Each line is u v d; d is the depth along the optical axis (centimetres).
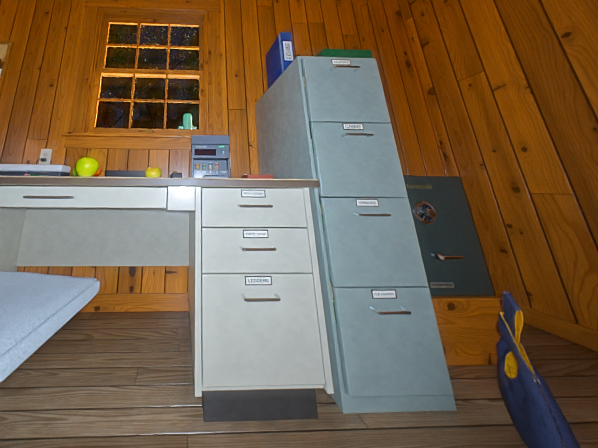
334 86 96.7
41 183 73.9
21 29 170.6
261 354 67.3
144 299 127.2
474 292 97.0
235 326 68.8
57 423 65.9
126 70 169.5
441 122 159.2
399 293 77.1
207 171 116.2
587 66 102.0
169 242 132.0
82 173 79.2
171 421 66.8
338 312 75.0
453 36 153.1
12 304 45.6
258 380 65.6
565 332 105.7
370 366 71.4
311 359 67.4
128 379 81.3
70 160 146.9
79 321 116.1
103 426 65.2
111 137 150.3
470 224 104.3
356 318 74.7
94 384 79.1
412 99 168.2
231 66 169.4
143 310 125.9
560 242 108.4
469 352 90.4
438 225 103.6
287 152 109.8
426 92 169.4
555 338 106.3
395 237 81.8
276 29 179.6
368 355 72.2
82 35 169.2
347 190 85.5
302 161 96.0
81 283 56.8
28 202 75.6
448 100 155.3
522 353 63.1
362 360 71.8
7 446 60.0
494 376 84.2
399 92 169.3
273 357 67.2
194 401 73.1
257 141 154.0
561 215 108.3
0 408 70.2
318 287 72.4
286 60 132.6
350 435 63.5
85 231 131.8
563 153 108.0
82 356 92.1
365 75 98.7
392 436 63.3
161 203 77.2
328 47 177.2
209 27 175.5
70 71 163.2
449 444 61.5
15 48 166.3
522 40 121.8
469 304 94.8
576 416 69.5
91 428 64.7
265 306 70.5
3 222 116.6
